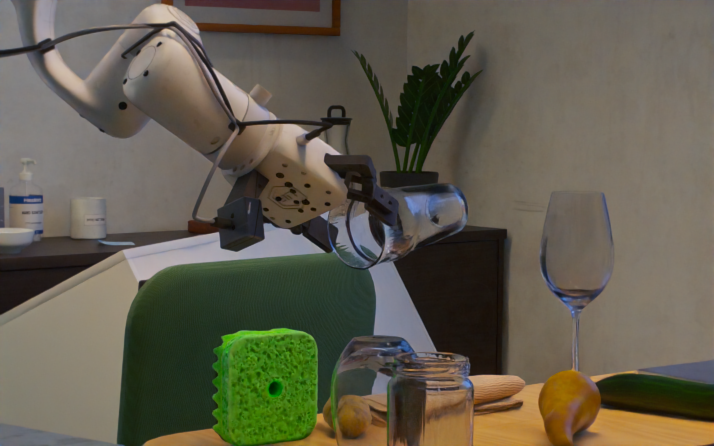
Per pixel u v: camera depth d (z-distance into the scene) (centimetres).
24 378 270.5
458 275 425.7
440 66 452.6
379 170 459.5
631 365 406.9
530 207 429.8
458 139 448.7
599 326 414.1
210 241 293.1
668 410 181.4
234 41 427.3
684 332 394.0
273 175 173.1
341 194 174.3
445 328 424.3
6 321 270.6
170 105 165.8
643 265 402.4
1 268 346.8
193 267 223.8
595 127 411.7
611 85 407.1
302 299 236.5
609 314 411.4
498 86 436.3
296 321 236.4
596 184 412.4
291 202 176.4
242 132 169.3
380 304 352.5
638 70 400.5
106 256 361.7
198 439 167.8
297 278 236.0
